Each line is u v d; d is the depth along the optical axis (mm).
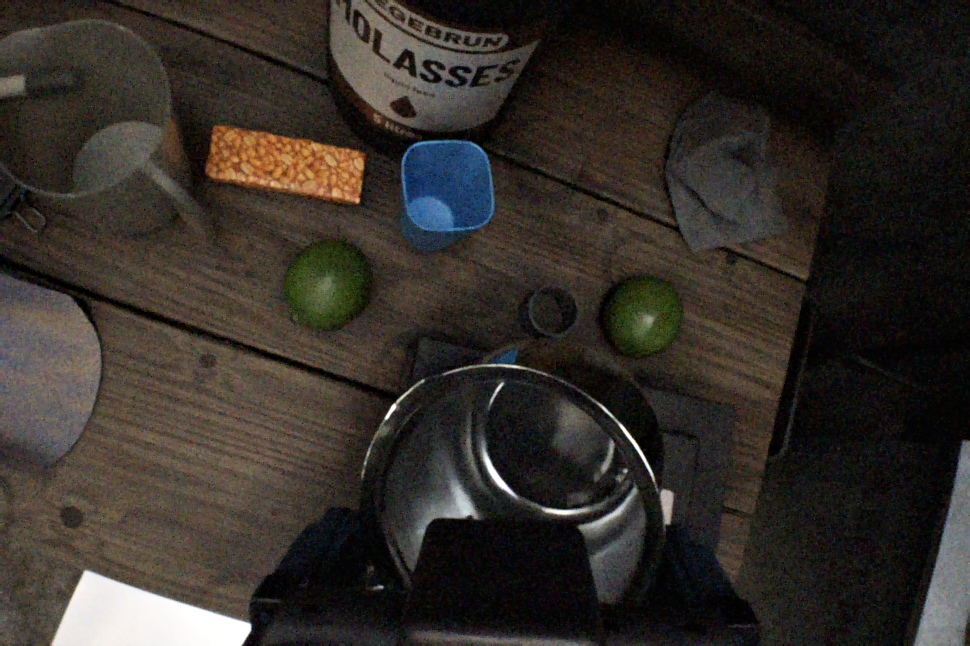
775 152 634
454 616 99
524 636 97
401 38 373
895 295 1044
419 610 100
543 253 569
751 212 592
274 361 509
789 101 646
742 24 567
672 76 618
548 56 592
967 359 1039
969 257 834
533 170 582
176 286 500
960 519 753
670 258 596
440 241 495
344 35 420
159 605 527
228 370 500
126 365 485
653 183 600
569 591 106
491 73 402
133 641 518
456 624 98
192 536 481
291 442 504
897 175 733
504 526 127
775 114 640
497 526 127
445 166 493
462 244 554
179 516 481
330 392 515
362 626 130
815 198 639
